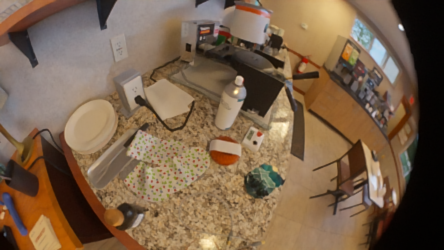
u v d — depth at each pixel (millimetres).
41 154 193
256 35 606
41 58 186
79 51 309
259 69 431
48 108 273
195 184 312
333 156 1253
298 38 1754
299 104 2075
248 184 307
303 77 383
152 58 649
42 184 131
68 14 196
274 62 548
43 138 263
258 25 559
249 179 316
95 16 285
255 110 495
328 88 1428
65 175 278
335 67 1273
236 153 339
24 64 132
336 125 1554
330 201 769
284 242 603
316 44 1548
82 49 315
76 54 304
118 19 369
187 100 525
